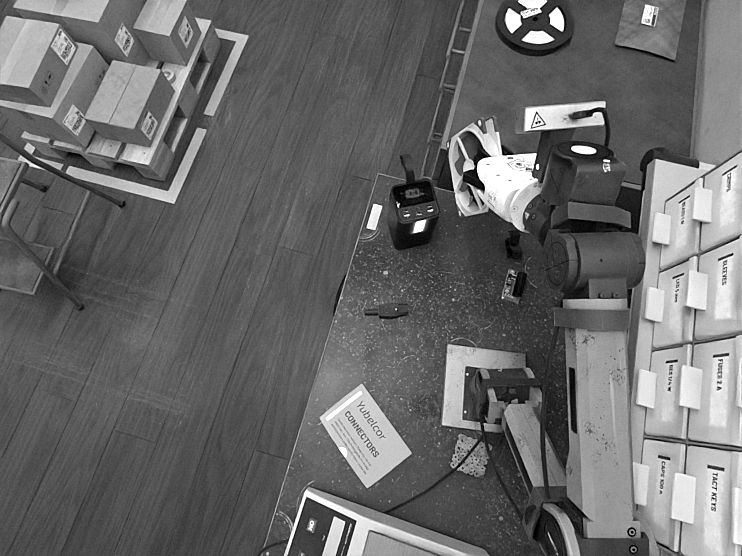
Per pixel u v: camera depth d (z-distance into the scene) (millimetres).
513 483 764
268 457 1580
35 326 1731
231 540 1505
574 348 396
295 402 1635
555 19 925
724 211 456
